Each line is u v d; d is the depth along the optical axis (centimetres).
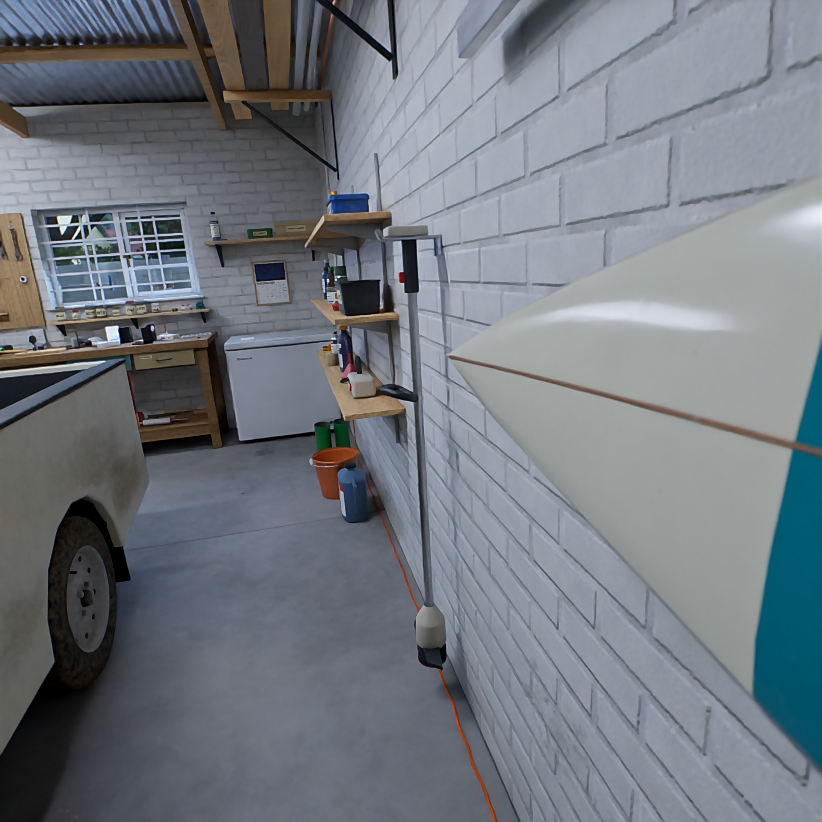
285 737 157.5
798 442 32.3
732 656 37.4
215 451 430.6
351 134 257.4
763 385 35.1
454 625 171.8
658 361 44.7
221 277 461.6
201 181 440.2
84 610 181.4
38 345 412.9
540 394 61.2
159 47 326.5
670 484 42.6
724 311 38.9
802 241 33.8
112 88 386.8
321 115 369.5
